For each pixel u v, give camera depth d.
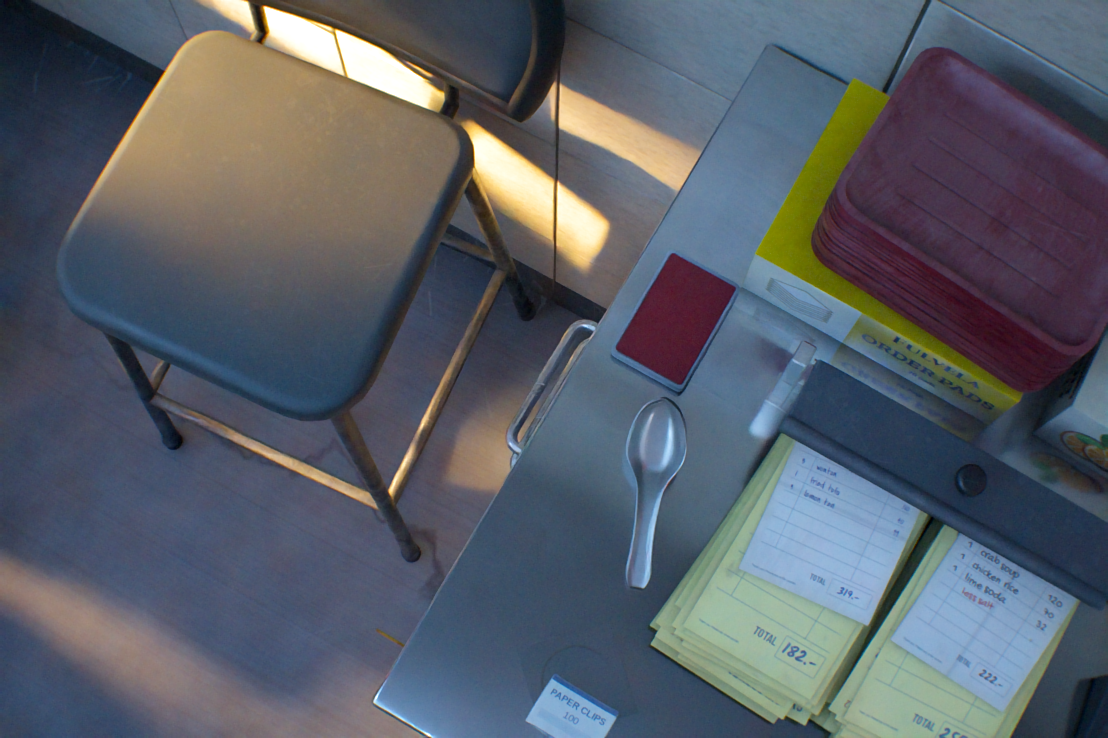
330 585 1.996
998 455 1.034
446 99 1.487
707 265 1.072
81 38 2.187
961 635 0.941
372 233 1.407
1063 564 0.910
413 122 1.442
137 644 1.967
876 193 0.909
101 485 2.031
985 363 0.954
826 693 0.959
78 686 1.948
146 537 2.011
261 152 1.431
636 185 1.555
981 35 0.965
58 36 2.239
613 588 1.005
